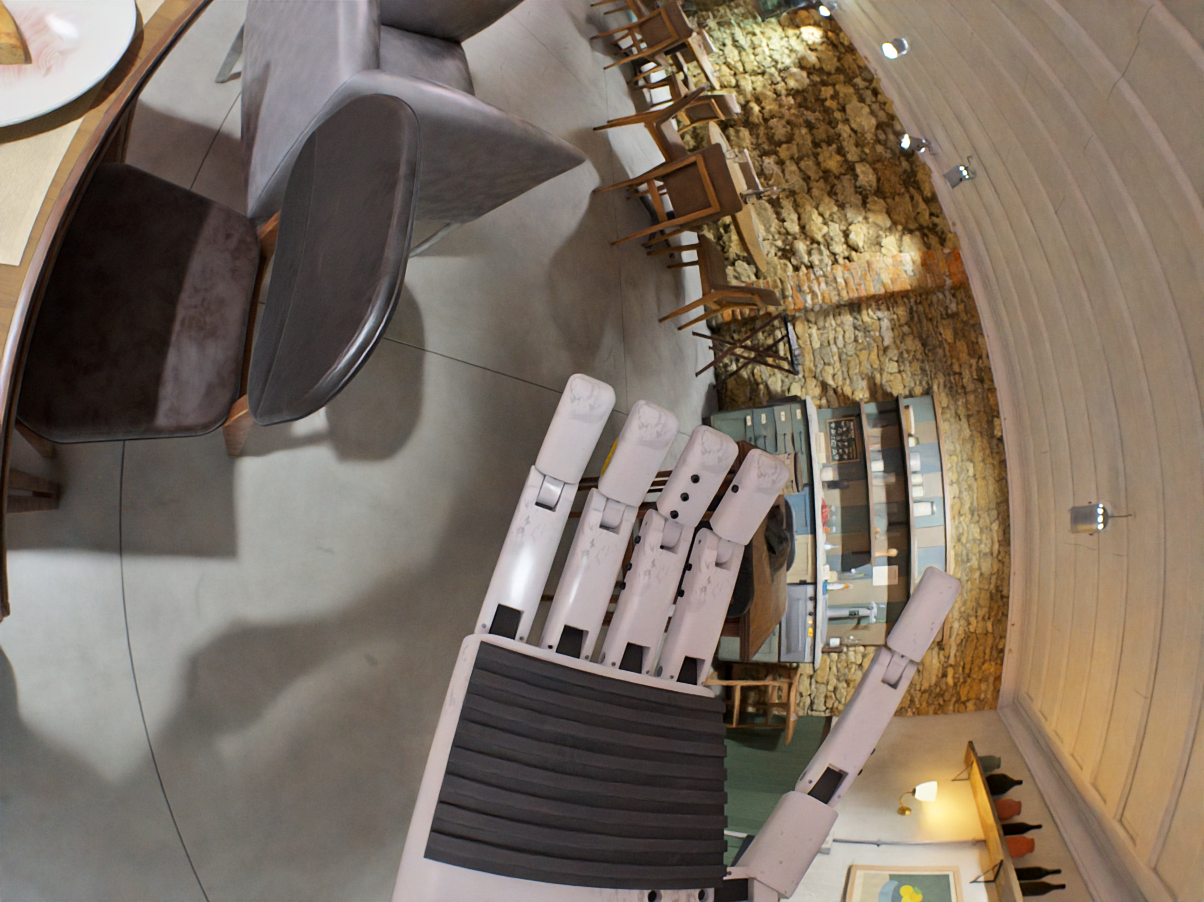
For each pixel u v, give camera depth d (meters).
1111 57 0.472
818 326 3.549
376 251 0.373
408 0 0.640
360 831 0.877
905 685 0.105
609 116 2.888
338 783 0.882
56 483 0.434
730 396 3.952
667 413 0.127
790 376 3.664
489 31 1.734
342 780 0.895
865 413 3.221
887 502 3.053
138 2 0.142
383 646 1.128
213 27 0.609
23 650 0.324
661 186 2.705
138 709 0.512
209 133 0.708
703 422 3.586
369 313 0.354
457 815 0.069
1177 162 0.419
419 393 1.364
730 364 3.982
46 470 0.435
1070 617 1.537
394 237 0.373
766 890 0.074
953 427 2.838
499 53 1.802
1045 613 1.885
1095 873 0.532
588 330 2.269
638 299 2.832
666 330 3.171
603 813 0.080
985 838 1.096
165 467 0.688
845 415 3.308
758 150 3.985
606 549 0.131
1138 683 0.777
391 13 0.660
